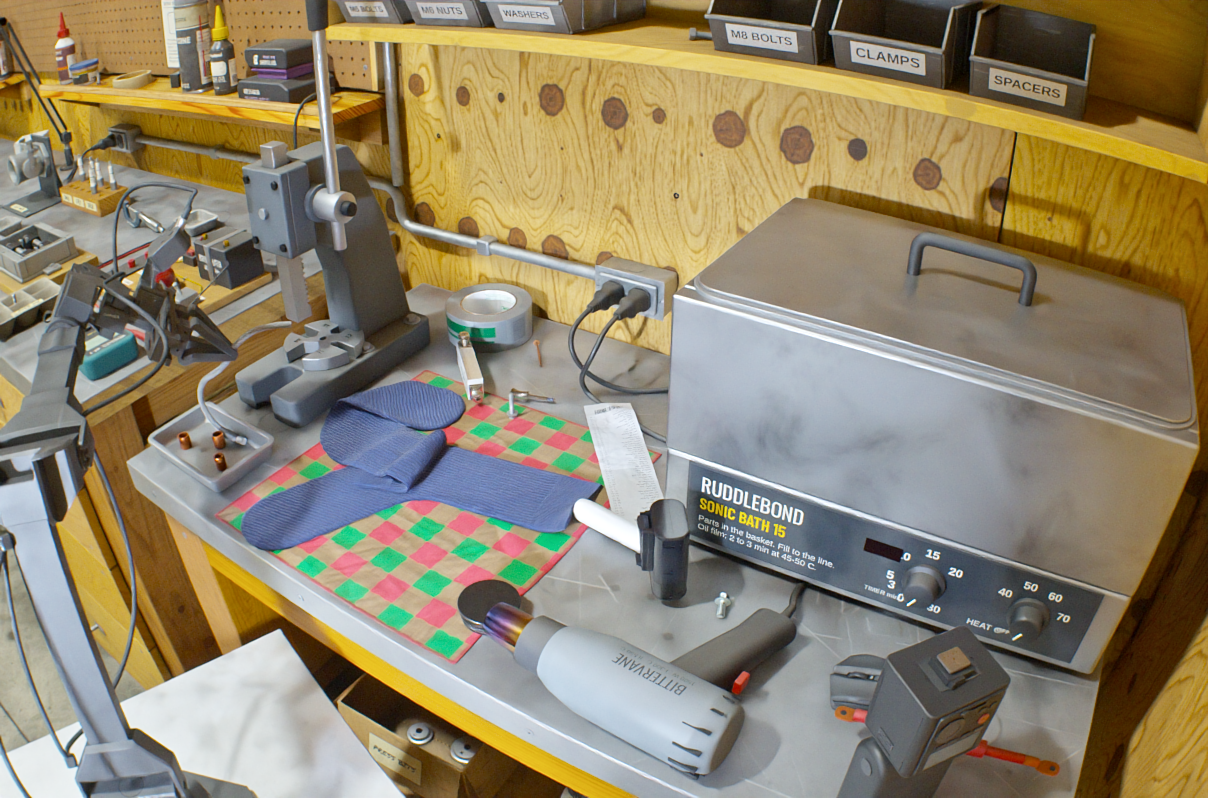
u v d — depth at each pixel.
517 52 1.129
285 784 0.772
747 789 0.624
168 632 1.182
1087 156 0.805
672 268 1.155
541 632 0.698
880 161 0.940
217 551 0.965
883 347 0.668
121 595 1.170
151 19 1.504
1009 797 0.592
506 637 0.713
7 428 0.617
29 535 0.550
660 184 1.107
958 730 0.493
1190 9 0.663
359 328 1.149
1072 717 0.655
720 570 0.849
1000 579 0.685
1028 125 0.652
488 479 0.964
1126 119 0.679
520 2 0.860
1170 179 0.761
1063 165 0.825
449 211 1.322
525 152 1.197
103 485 1.030
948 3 0.793
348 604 0.795
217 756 0.791
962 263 0.798
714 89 1.008
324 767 0.797
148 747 0.605
